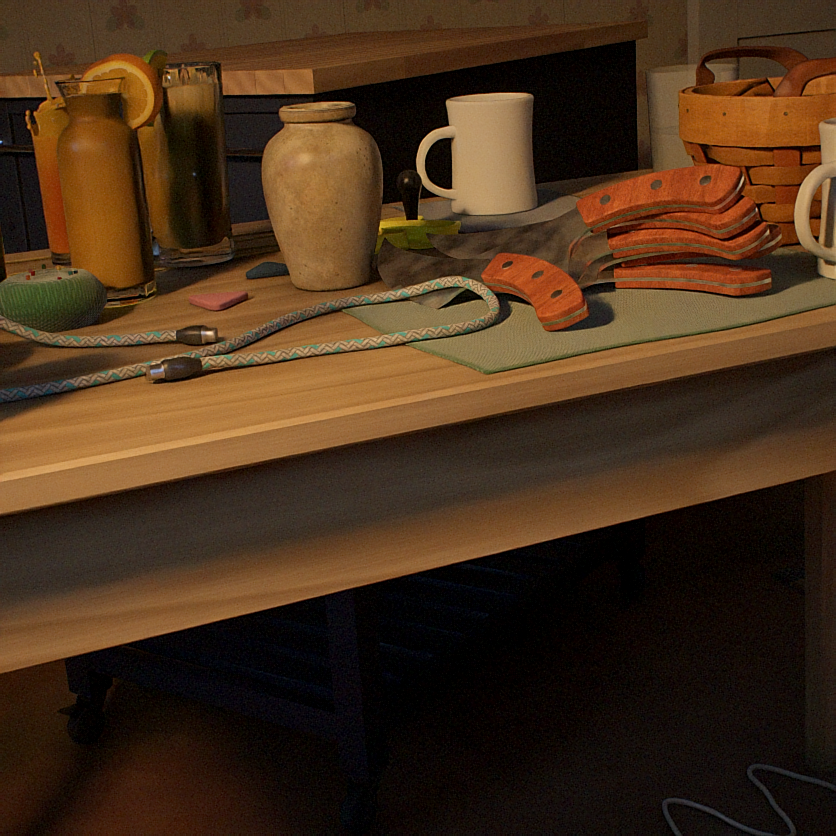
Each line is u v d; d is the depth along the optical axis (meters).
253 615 2.073
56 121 1.206
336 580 0.863
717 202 0.943
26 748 2.049
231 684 1.856
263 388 0.841
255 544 0.835
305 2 3.015
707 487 0.966
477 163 1.360
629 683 2.120
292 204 1.059
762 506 2.761
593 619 2.334
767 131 1.092
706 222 0.953
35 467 0.727
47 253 1.329
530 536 0.915
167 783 1.935
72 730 2.026
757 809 1.789
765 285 0.974
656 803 1.815
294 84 1.522
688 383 0.939
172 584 0.819
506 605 2.033
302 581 0.854
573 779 1.881
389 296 1.026
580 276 0.999
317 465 0.840
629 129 2.160
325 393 0.822
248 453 0.771
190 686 1.899
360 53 1.749
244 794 1.896
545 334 0.917
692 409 0.945
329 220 1.059
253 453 0.772
